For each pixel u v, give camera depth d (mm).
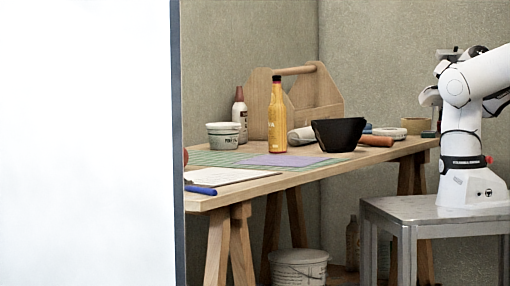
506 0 4524
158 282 2176
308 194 4890
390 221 3517
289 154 3849
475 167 3588
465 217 3450
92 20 2189
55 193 2268
